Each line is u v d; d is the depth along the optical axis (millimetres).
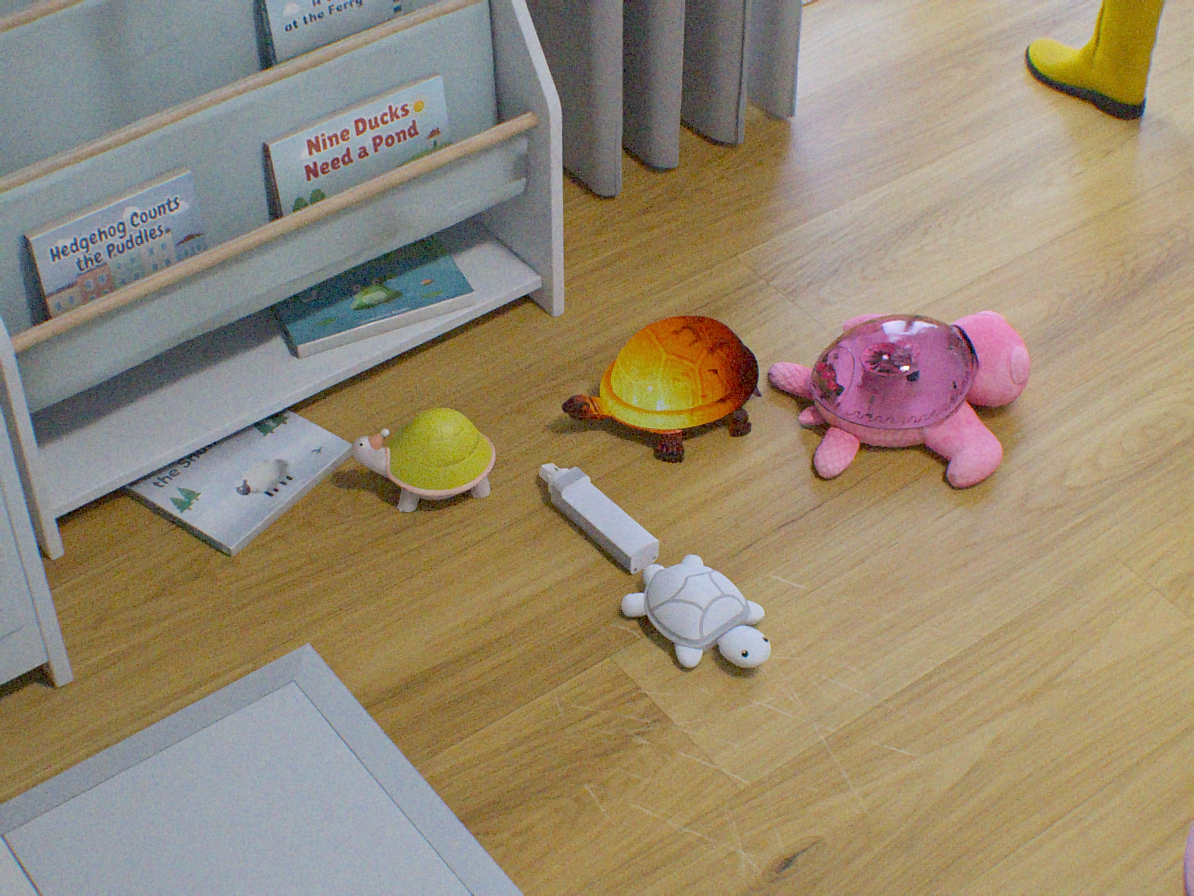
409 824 1791
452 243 2305
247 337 2192
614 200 2434
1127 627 1961
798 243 2377
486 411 2176
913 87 2604
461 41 2099
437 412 2043
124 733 1871
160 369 2157
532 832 1795
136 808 1801
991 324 2144
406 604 1984
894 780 1834
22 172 1872
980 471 2077
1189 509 2072
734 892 1750
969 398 2144
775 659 1935
